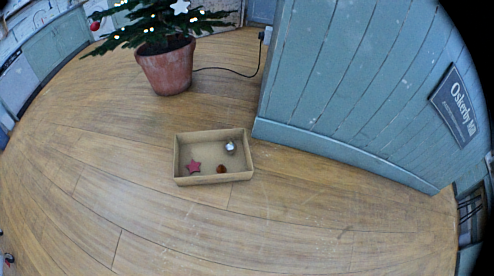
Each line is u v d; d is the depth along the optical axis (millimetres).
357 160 585
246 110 749
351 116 429
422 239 397
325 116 476
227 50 1064
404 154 432
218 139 649
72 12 847
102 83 901
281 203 553
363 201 550
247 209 542
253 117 730
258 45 1149
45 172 558
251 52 1064
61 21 776
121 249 452
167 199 549
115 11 265
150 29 437
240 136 646
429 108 203
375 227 490
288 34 288
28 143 657
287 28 275
